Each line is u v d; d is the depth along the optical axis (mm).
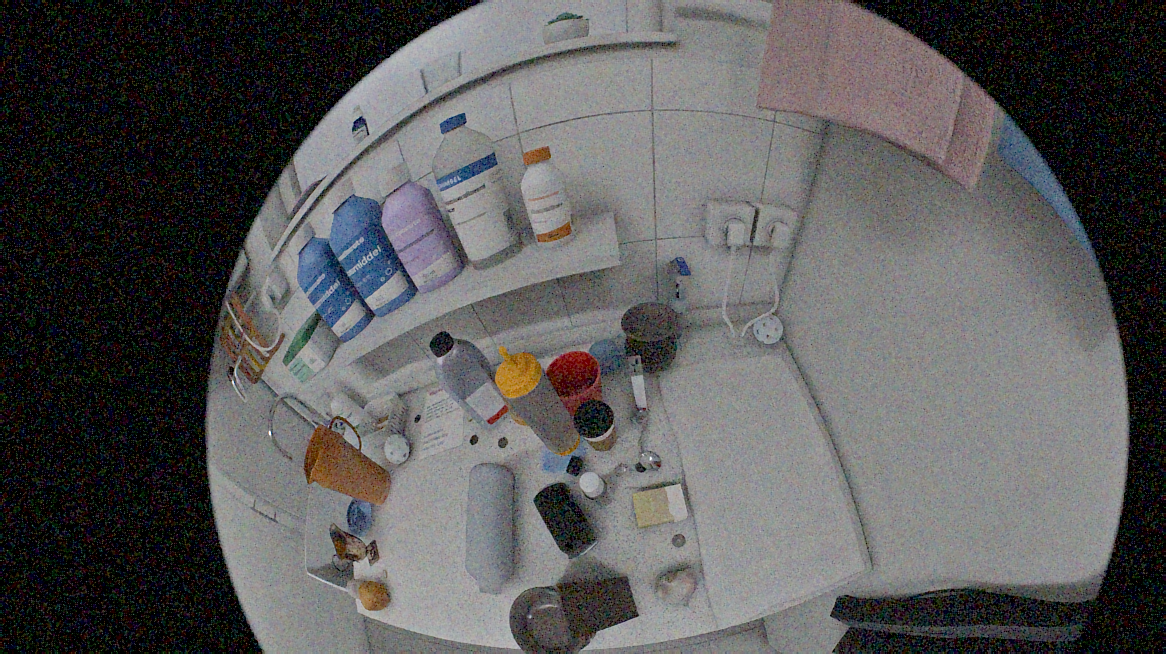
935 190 145
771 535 449
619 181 344
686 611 398
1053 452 82
